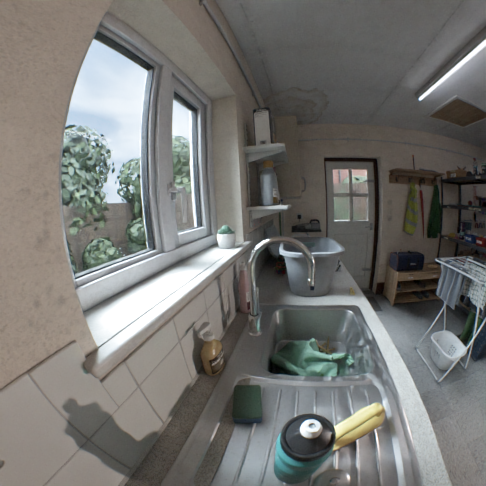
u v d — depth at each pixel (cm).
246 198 101.7
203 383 41.3
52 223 14.9
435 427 41.7
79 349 15.9
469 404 37.8
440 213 185.5
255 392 35.9
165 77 47.4
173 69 50.2
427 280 212.3
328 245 108.7
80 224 316.3
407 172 198.8
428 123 152.9
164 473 14.4
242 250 81.4
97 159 374.4
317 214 246.6
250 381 42.6
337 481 11.7
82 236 322.1
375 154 210.6
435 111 117.9
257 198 129.3
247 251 99.3
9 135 6.3
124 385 21.4
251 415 29.6
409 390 28.0
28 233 11.5
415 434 15.4
